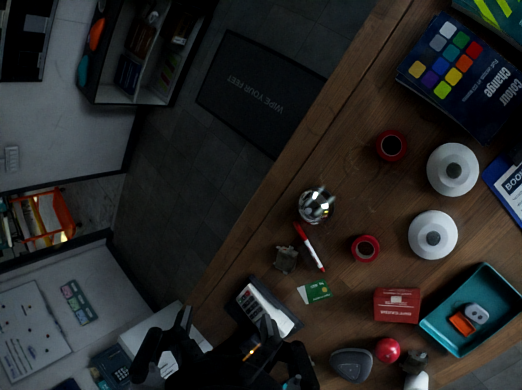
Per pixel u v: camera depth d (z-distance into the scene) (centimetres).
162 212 241.4
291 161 59.1
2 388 138.9
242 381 15.5
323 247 59.2
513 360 96.8
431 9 34.8
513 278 36.0
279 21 139.1
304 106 144.4
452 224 41.0
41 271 241.4
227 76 168.3
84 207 358.0
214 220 204.8
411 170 45.0
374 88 45.3
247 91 162.6
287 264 62.3
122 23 148.1
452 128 38.9
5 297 196.0
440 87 36.6
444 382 46.7
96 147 209.8
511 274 36.2
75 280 254.8
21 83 123.8
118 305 266.0
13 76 115.5
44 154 171.7
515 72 28.1
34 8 98.3
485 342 40.3
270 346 20.1
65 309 228.5
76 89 159.0
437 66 35.9
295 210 61.3
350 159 51.5
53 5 102.8
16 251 818.6
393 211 48.6
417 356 48.5
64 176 201.3
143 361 16.1
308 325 66.2
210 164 194.5
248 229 70.4
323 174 55.5
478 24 30.8
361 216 52.7
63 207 372.4
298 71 140.9
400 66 39.6
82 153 201.8
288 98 148.6
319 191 54.1
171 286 263.0
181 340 19.2
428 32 35.0
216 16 161.9
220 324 87.0
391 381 55.1
